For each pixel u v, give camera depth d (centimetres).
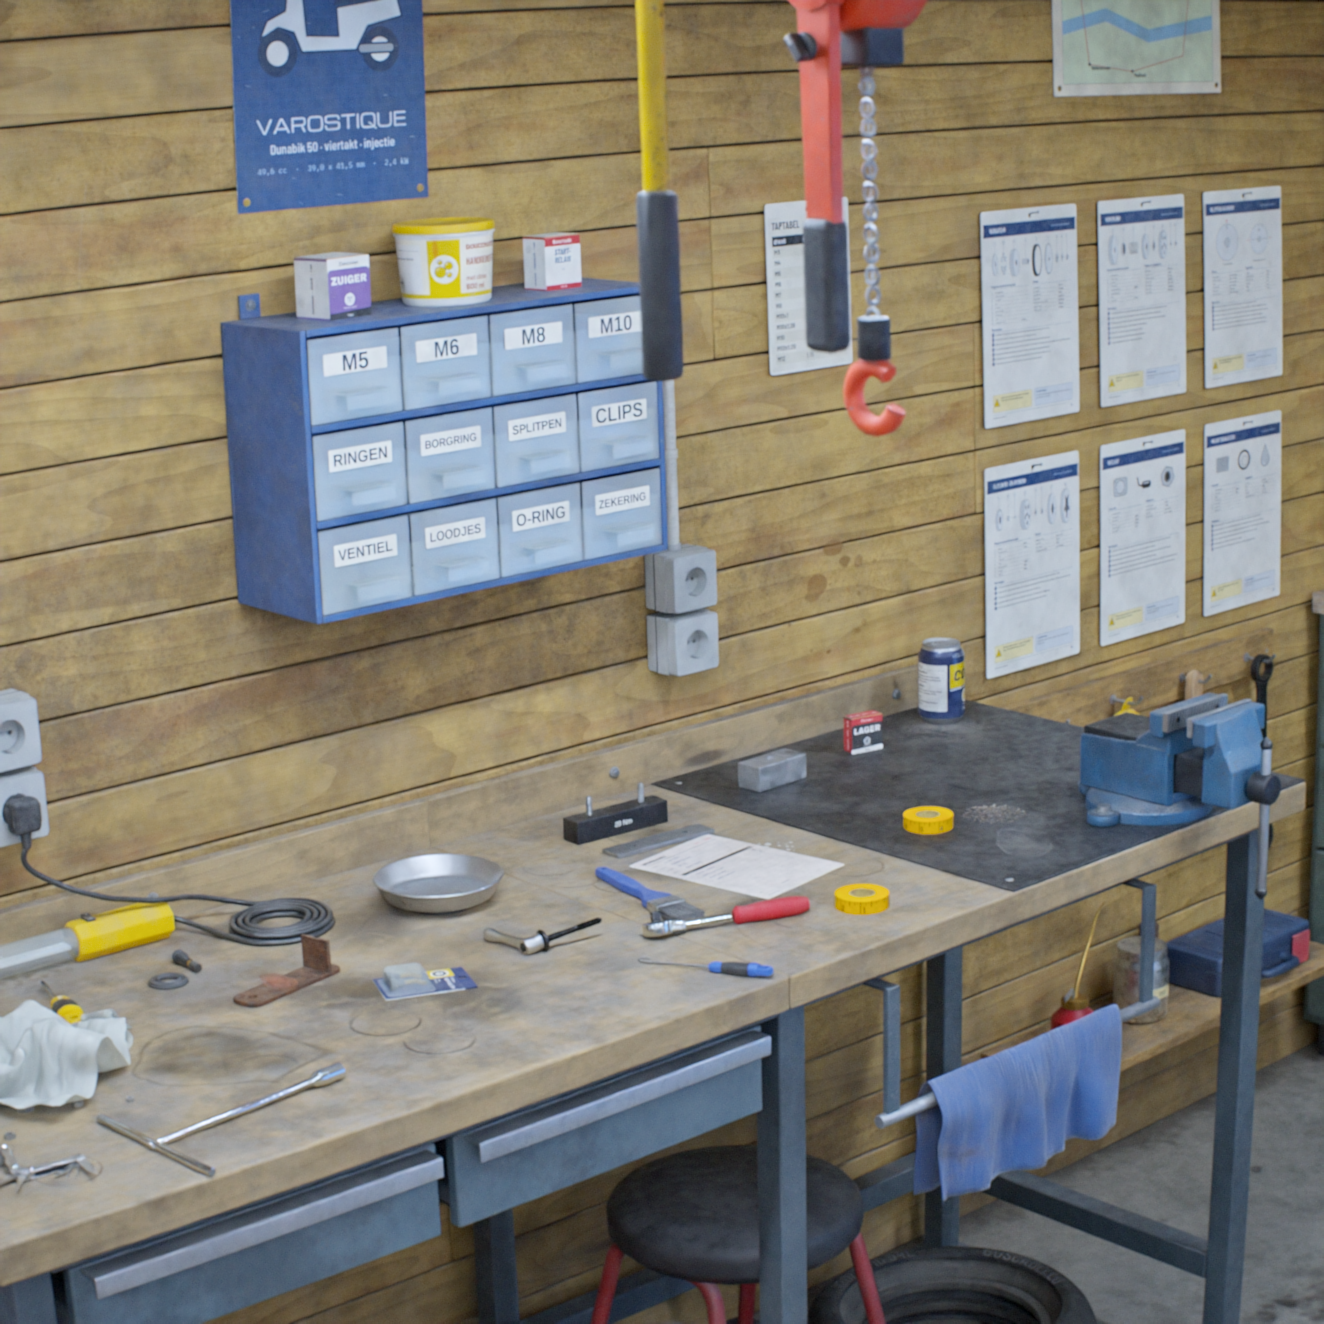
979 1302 374.2
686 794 343.3
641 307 177.9
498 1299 339.7
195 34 287.8
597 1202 358.7
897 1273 374.1
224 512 301.5
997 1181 386.3
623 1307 355.1
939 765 351.1
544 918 299.3
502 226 320.5
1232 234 414.9
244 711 307.9
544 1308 355.5
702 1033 271.6
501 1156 262.3
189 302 293.6
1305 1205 407.7
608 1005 272.5
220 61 290.6
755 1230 319.5
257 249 298.2
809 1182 331.5
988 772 347.0
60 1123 246.1
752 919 294.8
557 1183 268.0
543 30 319.5
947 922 294.1
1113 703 411.1
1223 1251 353.7
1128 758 325.1
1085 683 407.6
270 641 308.7
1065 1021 402.6
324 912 299.7
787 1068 286.8
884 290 365.6
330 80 300.3
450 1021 269.6
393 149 307.8
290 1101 250.4
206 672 303.6
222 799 307.8
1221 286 414.9
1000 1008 408.9
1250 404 426.2
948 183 370.6
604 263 332.0
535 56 319.4
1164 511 414.0
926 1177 303.2
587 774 341.3
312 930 294.9
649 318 177.4
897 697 376.7
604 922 297.3
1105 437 402.4
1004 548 389.8
